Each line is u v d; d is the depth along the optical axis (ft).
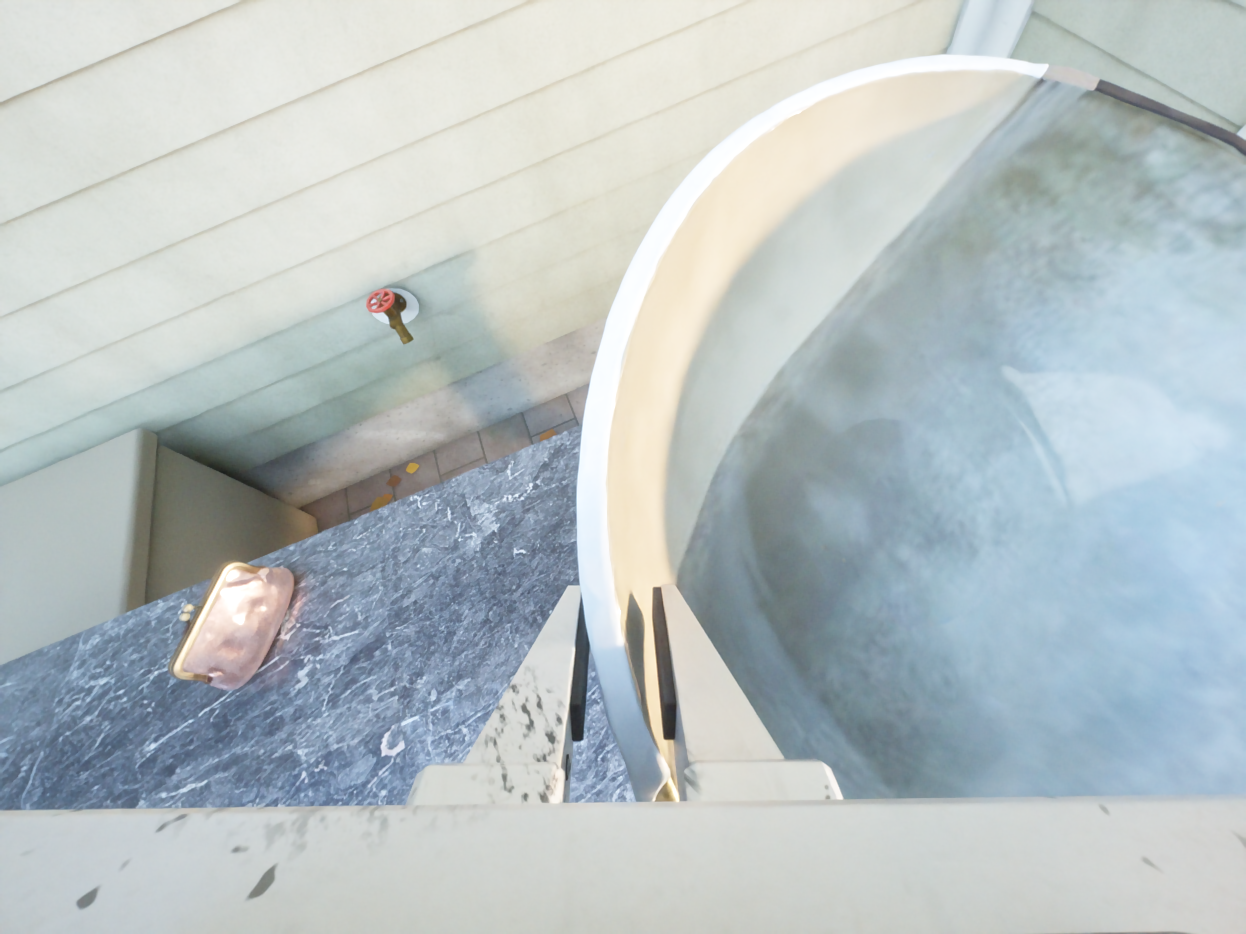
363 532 1.768
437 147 2.912
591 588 0.318
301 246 3.082
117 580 3.001
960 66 0.468
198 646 1.450
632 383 0.390
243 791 1.469
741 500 0.598
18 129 2.251
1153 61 2.763
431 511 1.756
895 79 0.459
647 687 0.339
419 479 5.099
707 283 0.476
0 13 1.972
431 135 2.855
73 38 2.085
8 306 2.786
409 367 4.192
